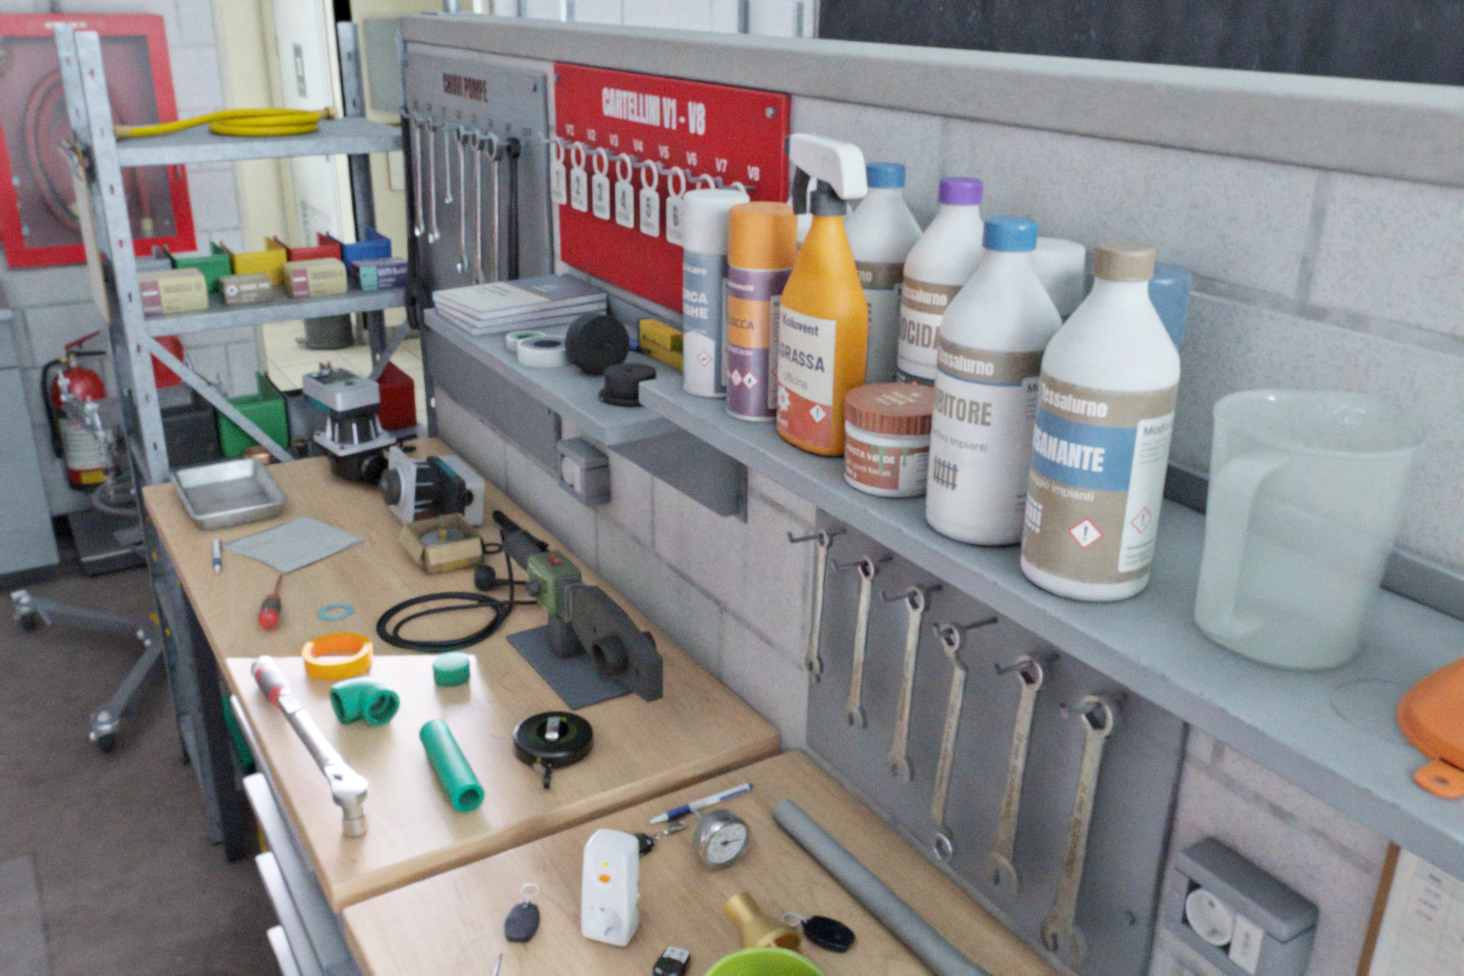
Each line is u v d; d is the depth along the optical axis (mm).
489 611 1986
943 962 1245
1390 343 854
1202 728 748
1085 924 1211
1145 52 1957
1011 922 1329
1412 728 704
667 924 1333
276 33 6992
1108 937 1187
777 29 5189
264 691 1704
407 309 2591
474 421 2518
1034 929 1279
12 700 3349
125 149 2268
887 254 1147
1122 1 1973
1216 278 963
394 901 1360
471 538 2122
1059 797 1209
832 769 1583
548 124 1953
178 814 2903
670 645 1892
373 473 2443
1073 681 1163
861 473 1025
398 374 2923
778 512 1580
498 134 2043
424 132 2416
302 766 1590
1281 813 1004
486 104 2122
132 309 2357
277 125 2468
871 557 1352
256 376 2870
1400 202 830
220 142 2370
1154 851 1115
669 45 1584
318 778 1567
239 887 2673
